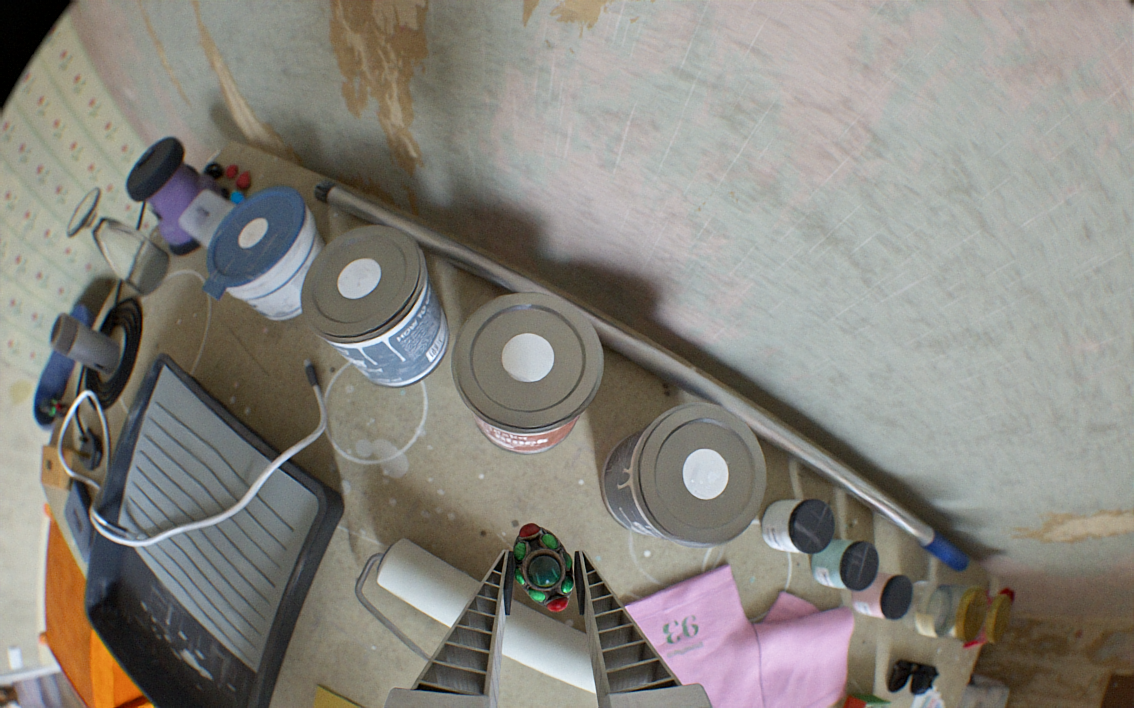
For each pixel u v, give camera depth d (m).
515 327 0.270
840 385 0.368
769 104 0.170
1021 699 0.488
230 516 0.257
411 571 0.285
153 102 0.333
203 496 0.253
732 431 0.282
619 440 0.392
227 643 0.235
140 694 0.303
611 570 0.362
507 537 0.351
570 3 0.153
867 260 0.229
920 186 0.159
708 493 0.269
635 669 0.110
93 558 0.175
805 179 0.203
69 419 0.228
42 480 0.168
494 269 0.381
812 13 0.109
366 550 0.321
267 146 0.419
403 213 0.403
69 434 0.225
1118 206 0.063
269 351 0.338
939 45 0.084
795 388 0.418
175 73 0.243
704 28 0.144
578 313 0.277
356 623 0.302
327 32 0.197
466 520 0.347
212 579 0.243
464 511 0.349
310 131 0.355
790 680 0.362
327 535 0.298
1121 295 0.093
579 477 0.376
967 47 0.074
